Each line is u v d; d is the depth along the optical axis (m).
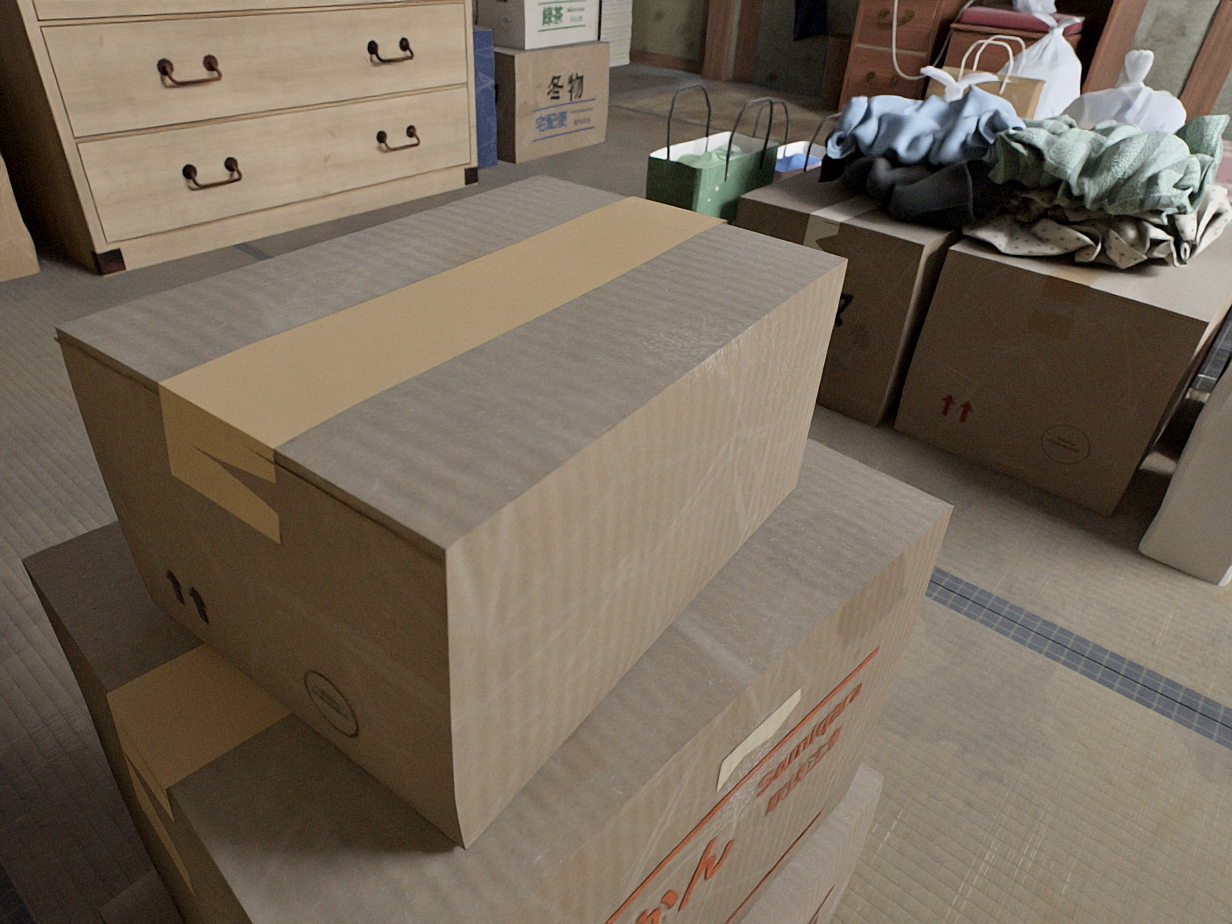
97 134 1.544
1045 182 1.114
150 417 0.234
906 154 1.192
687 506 0.277
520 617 0.207
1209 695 0.875
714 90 3.574
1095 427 1.085
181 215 1.706
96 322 0.256
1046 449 1.140
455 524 0.180
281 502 0.207
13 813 0.707
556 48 2.424
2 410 1.225
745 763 0.326
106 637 0.308
